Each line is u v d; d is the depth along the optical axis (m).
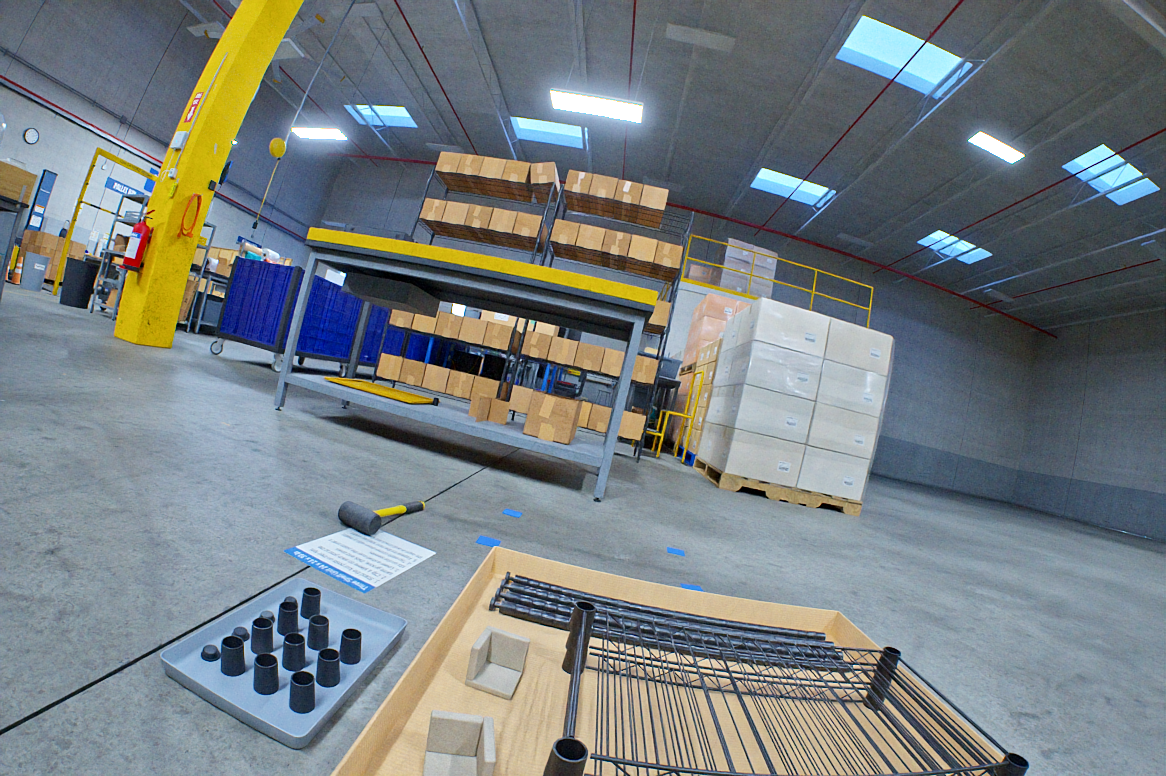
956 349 14.732
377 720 0.375
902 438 14.746
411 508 1.195
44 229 5.517
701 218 15.317
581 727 0.516
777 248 15.169
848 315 14.982
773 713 0.549
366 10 6.832
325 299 3.922
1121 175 5.932
